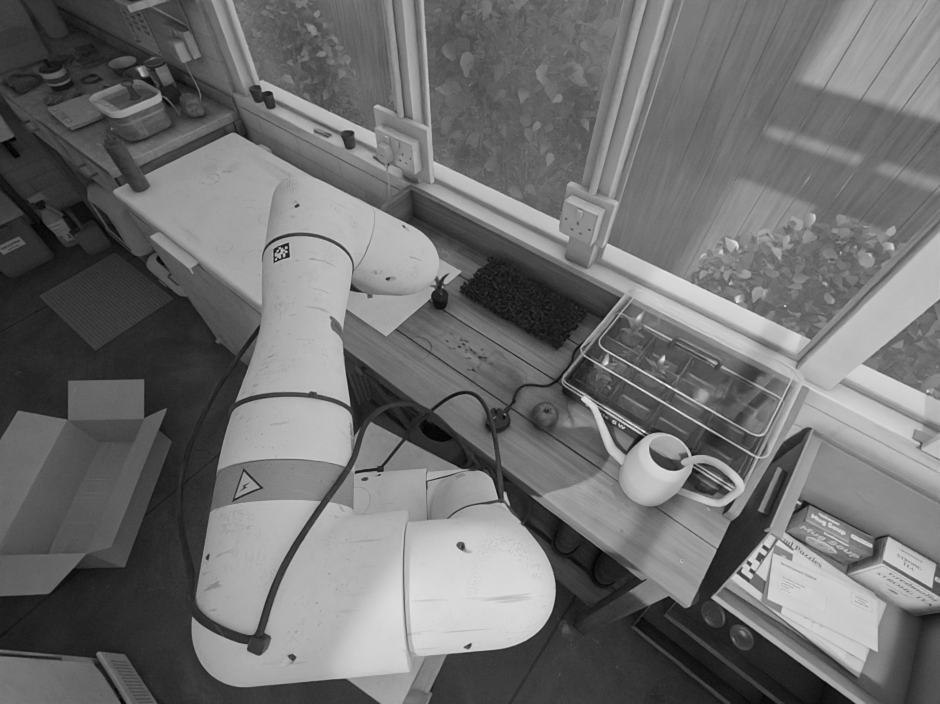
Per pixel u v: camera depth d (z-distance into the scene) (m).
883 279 0.803
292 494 0.384
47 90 1.912
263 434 0.404
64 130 1.726
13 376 2.147
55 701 1.044
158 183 1.577
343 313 0.536
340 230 0.558
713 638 1.233
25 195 2.692
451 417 1.035
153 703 1.395
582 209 1.014
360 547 0.367
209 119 1.764
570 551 1.403
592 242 1.062
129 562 1.672
